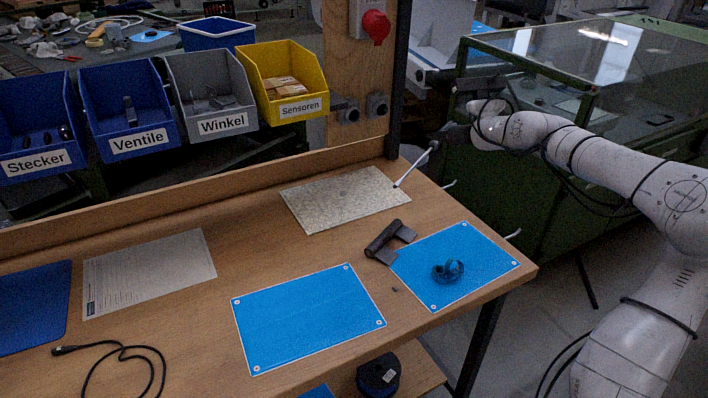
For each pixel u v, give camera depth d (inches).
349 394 55.97
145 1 146.29
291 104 36.17
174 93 36.07
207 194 47.29
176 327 33.90
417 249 42.05
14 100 33.19
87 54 102.90
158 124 31.54
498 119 32.27
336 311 35.51
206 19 103.78
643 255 91.98
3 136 31.78
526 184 76.77
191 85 39.72
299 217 45.82
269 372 30.84
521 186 78.01
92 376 30.14
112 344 32.41
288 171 51.16
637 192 19.72
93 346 32.21
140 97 38.03
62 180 90.45
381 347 33.13
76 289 36.92
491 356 70.76
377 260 40.78
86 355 31.54
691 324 17.65
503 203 83.59
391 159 56.52
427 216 46.63
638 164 20.35
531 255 80.09
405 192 50.41
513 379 67.29
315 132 138.33
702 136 90.24
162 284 37.65
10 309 34.75
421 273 39.33
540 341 73.32
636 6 197.70
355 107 47.50
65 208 85.01
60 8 139.17
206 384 29.93
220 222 45.12
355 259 40.84
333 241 42.94
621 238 96.69
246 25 99.87
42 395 28.79
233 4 238.82
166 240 42.54
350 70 46.51
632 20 98.57
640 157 20.58
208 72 39.82
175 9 236.71
